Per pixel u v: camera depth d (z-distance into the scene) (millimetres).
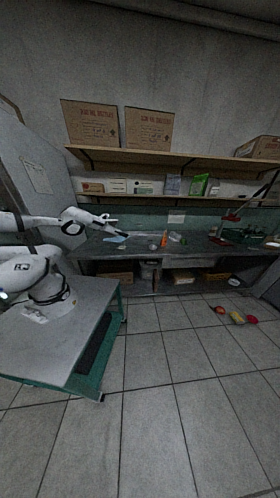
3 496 395
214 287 1230
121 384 648
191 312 1099
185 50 682
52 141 840
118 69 696
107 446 481
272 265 1057
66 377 299
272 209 1334
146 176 1023
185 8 596
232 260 1598
